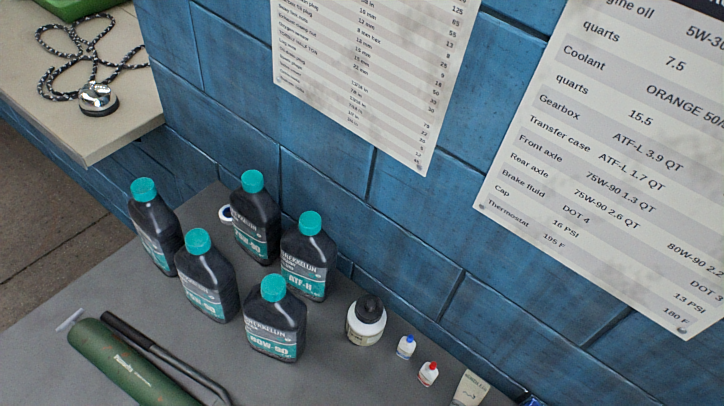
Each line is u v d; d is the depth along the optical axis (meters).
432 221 0.749
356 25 0.610
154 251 0.917
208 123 1.026
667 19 0.399
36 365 0.845
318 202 0.933
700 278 0.519
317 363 0.907
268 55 0.761
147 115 1.130
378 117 0.684
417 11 0.543
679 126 0.442
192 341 0.905
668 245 0.520
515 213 0.630
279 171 0.965
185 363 0.878
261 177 0.877
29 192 2.100
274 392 0.865
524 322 0.755
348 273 1.031
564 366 0.759
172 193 1.434
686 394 0.633
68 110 1.109
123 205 1.880
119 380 0.803
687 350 0.590
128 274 0.974
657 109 0.445
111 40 1.290
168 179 1.385
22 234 1.968
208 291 0.832
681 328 0.573
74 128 1.077
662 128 0.452
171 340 0.901
